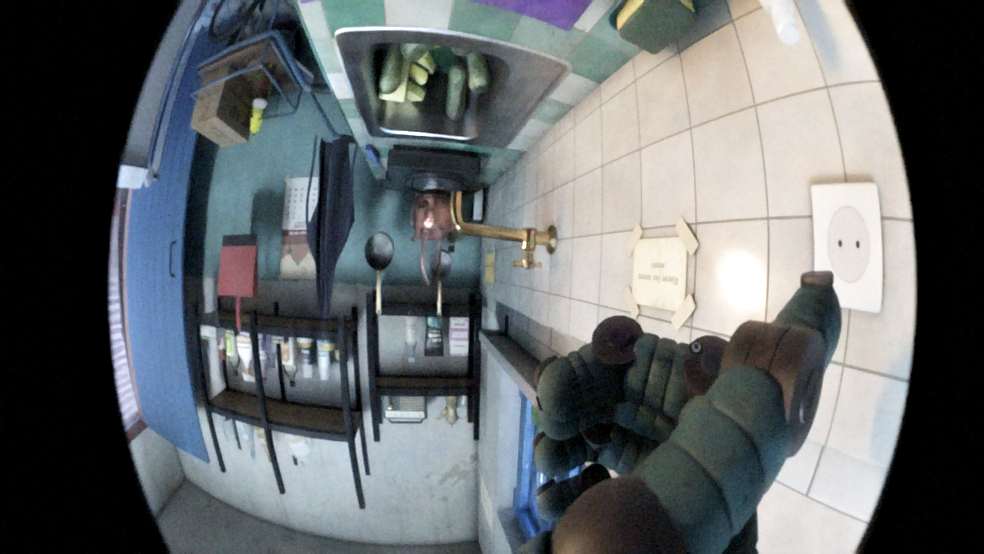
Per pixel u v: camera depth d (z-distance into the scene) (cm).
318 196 86.8
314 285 115.3
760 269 19.7
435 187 91.0
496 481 110.1
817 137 11.3
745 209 21.2
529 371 65.0
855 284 8.5
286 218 107.5
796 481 12.6
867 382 6.4
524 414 97.6
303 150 107.9
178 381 58.0
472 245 140.3
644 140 35.8
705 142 25.5
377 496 129.1
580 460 8.5
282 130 101.9
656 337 6.5
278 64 70.6
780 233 17.2
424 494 138.2
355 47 33.6
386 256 110.7
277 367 108.8
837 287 10.5
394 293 129.2
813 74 9.6
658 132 33.0
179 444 53.5
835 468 8.3
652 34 25.1
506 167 98.8
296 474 111.9
